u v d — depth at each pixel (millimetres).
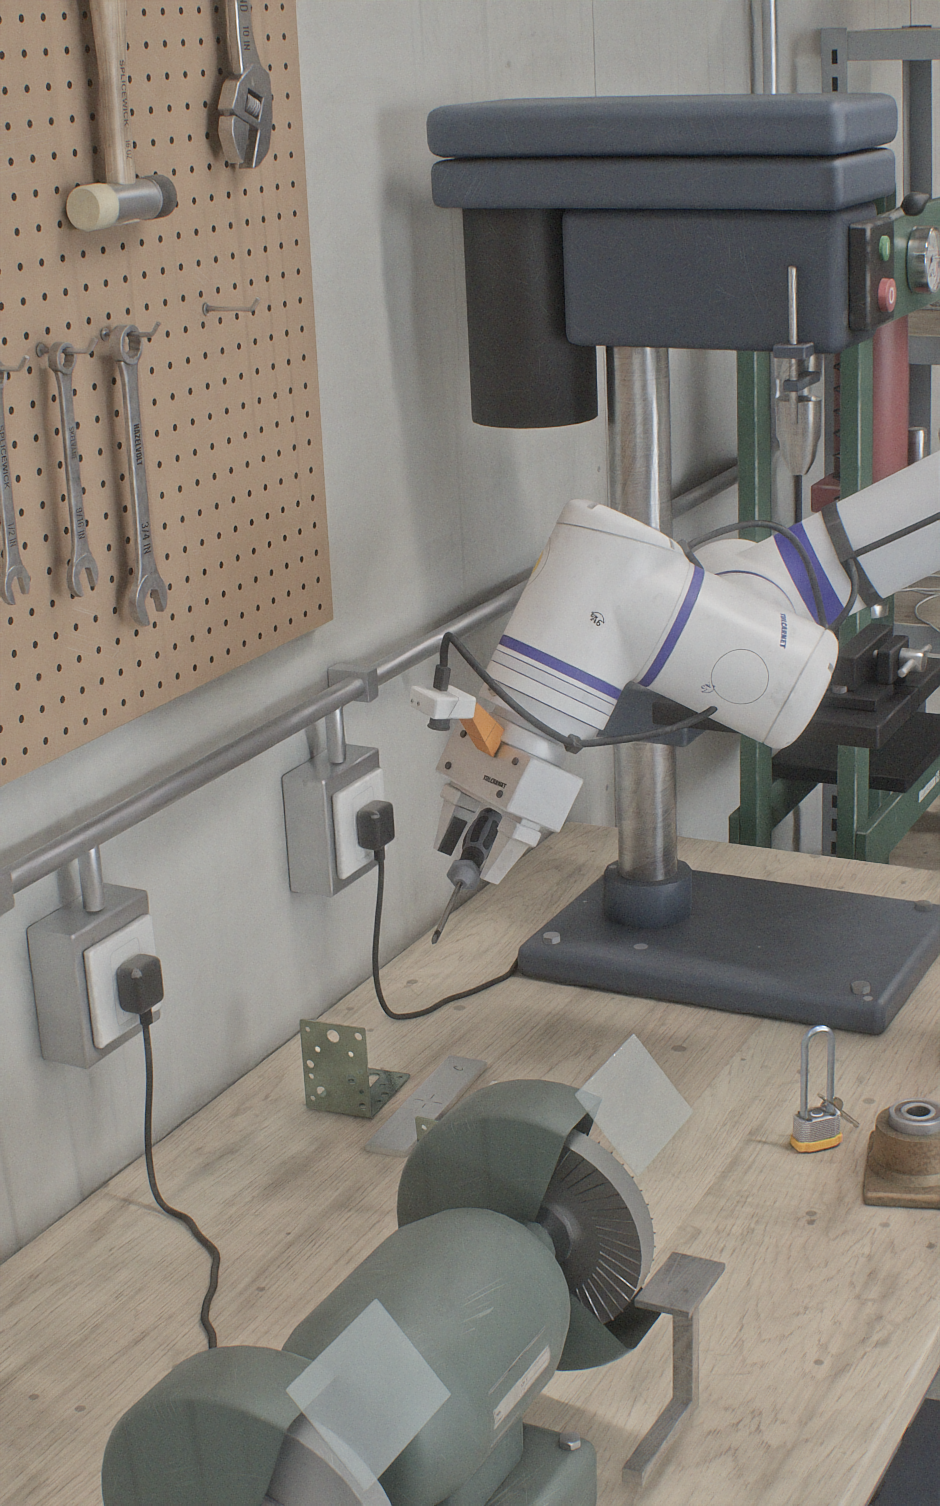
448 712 1584
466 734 1662
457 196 1983
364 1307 1232
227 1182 1806
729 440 2932
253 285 1822
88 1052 1698
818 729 1946
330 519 2025
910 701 2001
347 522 2054
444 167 1981
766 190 1843
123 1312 1622
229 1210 1762
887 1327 1552
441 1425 1195
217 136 1748
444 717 1583
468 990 2131
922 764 2664
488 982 2147
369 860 2052
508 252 2002
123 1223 1748
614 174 1904
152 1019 1722
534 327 2022
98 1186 1810
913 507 1692
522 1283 1288
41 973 1690
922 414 3480
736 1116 1872
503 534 2350
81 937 1674
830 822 3301
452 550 2249
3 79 1505
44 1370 1551
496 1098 1409
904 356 2570
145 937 1736
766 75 2836
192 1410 1113
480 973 2182
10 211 1532
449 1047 2028
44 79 1545
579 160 1920
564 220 1969
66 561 1640
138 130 1653
